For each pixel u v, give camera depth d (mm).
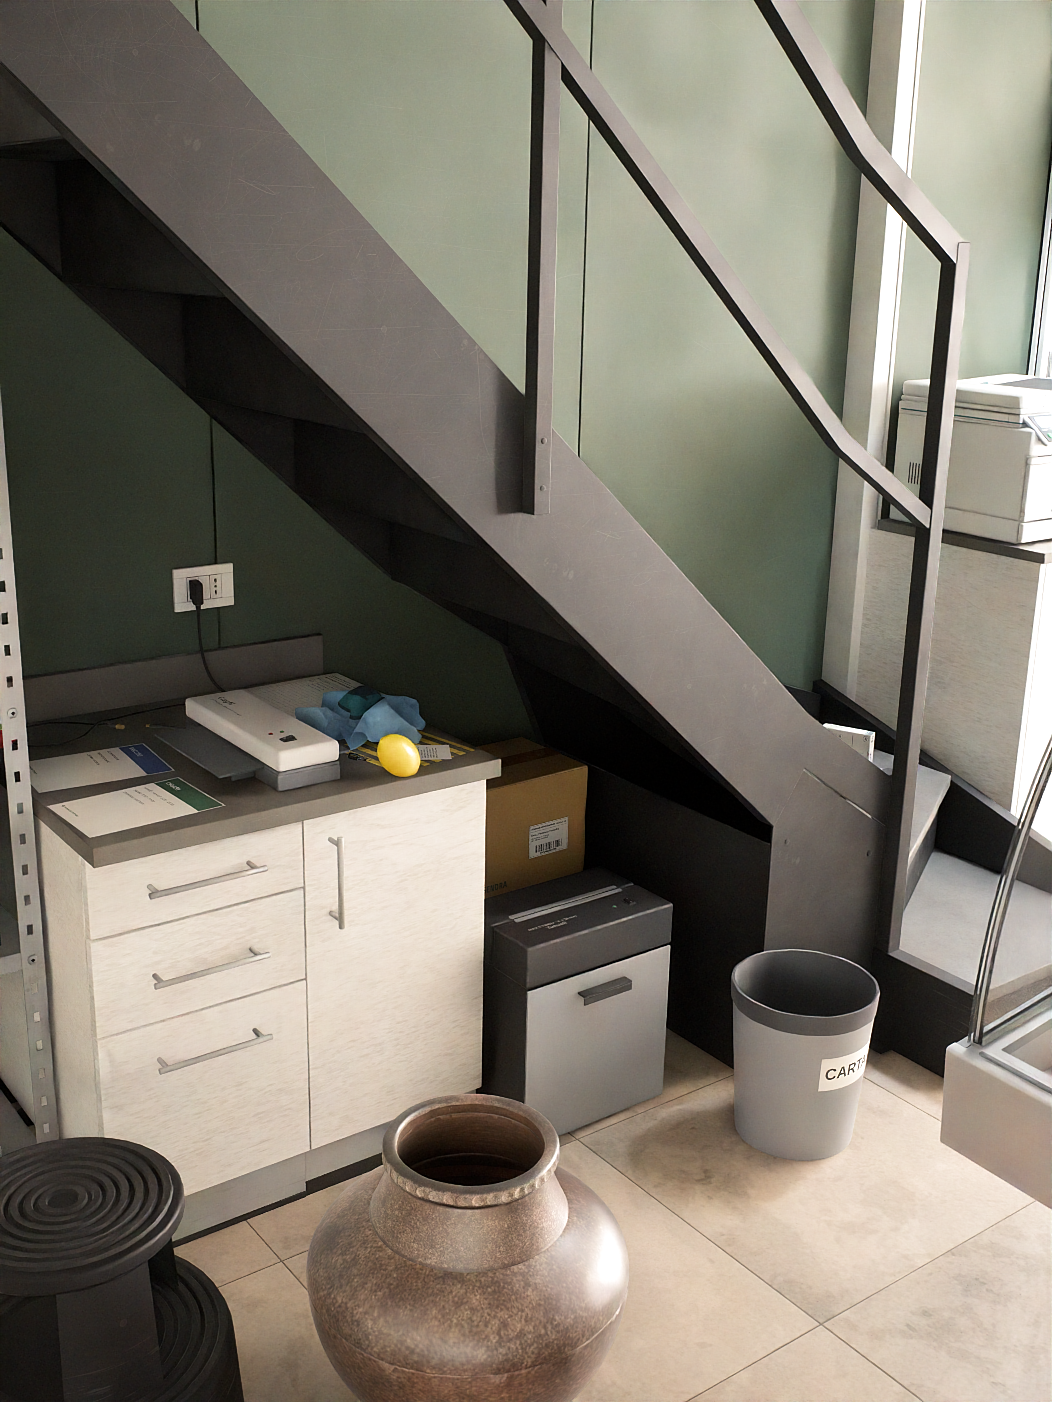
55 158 2303
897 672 3724
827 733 2797
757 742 2686
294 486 2796
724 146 3260
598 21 2989
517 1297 1890
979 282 3755
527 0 2003
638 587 2423
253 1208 2487
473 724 3234
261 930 2337
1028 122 3720
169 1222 1801
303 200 1916
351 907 2431
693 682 2552
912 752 2910
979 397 3417
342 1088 2511
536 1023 2621
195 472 2710
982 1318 2290
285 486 2825
